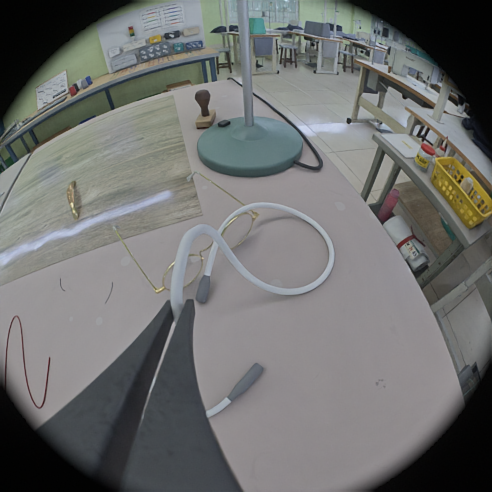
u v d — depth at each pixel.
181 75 2.122
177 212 0.295
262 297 0.230
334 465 0.134
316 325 0.210
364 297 0.221
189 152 0.369
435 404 0.145
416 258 0.947
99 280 0.249
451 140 0.672
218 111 0.455
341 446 0.144
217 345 0.207
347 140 1.897
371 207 1.229
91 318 0.223
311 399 0.174
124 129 0.456
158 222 0.288
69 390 0.176
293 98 2.459
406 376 0.170
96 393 0.050
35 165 0.450
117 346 0.207
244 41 0.216
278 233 0.269
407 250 0.969
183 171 0.340
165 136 0.409
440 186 0.677
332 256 0.242
